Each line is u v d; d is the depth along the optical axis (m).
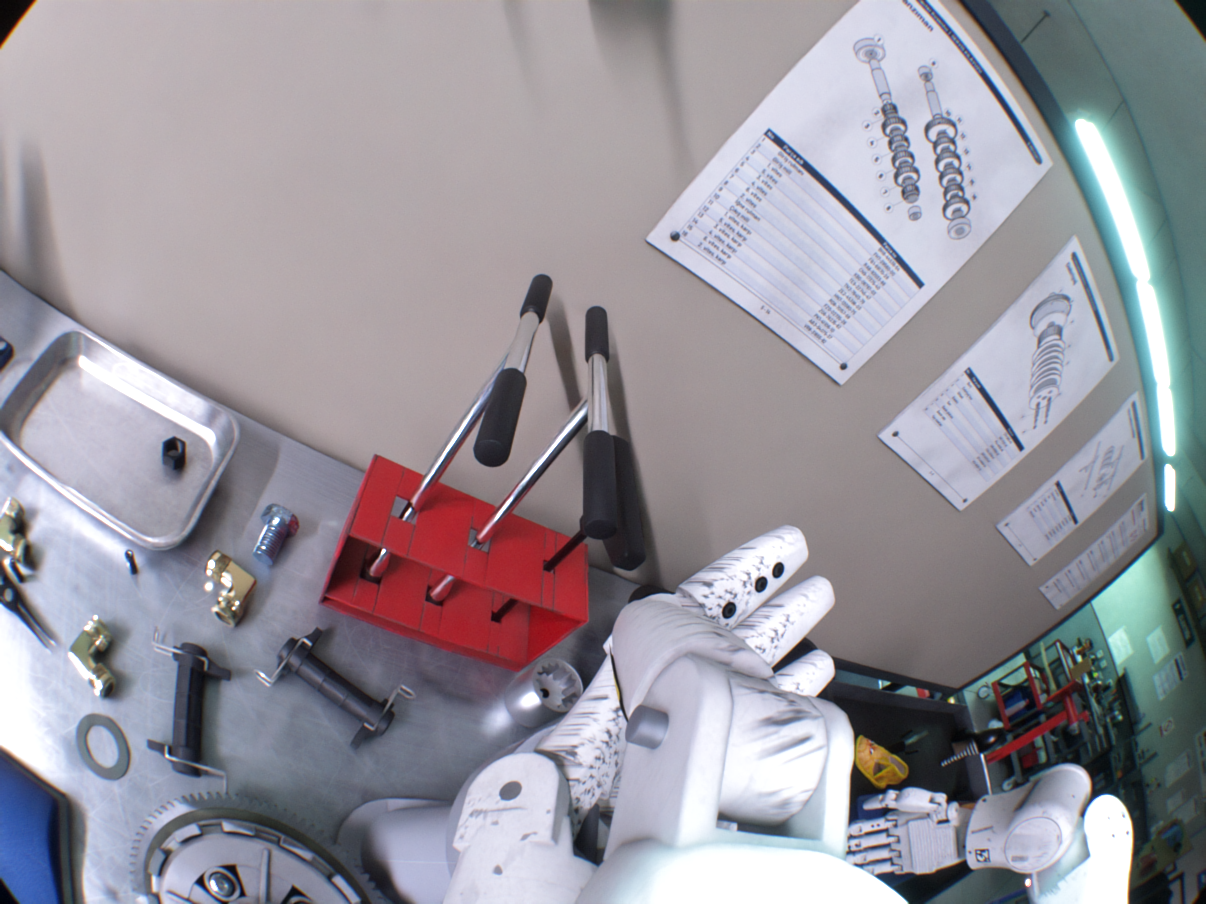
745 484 0.512
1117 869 0.129
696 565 0.602
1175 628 3.056
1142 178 1.355
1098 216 0.279
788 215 0.327
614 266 0.360
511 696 0.401
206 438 0.361
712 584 0.104
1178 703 2.522
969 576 0.668
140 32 0.154
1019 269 0.340
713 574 0.106
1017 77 0.219
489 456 0.201
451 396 0.433
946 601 0.714
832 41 0.236
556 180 0.315
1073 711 1.685
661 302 0.380
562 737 0.079
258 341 0.382
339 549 0.314
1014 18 1.302
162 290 0.332
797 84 0.261
